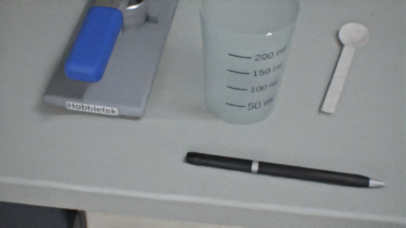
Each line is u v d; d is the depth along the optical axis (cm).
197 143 50.0
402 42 59.2
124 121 51.3
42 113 51.7
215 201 46.4
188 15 60.9
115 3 51.7
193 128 51.1
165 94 53.6
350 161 49.2
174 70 55.6
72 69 46.3
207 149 49.6
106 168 48.0
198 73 55.4
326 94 54.2
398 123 52.1
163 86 54.2
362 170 48.6
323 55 57.6
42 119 51.2
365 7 62.6
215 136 50.6
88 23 49.3
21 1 61.6
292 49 58.0
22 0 61.7
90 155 48.8
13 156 48.5
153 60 54.3
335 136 50.9
